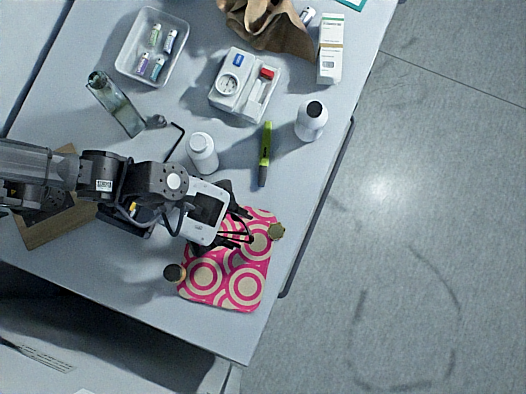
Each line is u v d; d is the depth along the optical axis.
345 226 2.030
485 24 2.155
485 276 2.007
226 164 1.144
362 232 2.028
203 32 1.187
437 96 2.109
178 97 1.165
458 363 1.960
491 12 2.162
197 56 1.179
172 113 1.160
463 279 2.005
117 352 1.292
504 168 2.068
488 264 2.014
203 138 0.980
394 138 2.082
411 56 2.132
